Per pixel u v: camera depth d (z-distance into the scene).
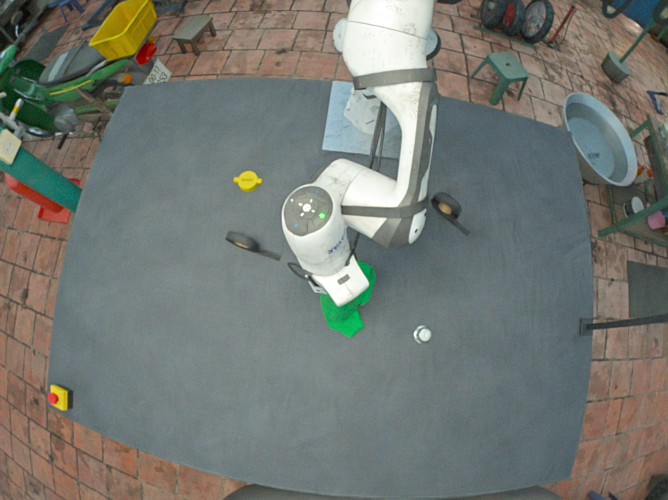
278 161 0.972
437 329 0.847
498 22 1.929
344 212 0.484
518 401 0.787
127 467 1.436
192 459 0.764
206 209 0.940
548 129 1.004
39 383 1.542
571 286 0.863
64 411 0.784
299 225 0.426
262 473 0.757
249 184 0.933
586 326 0.817
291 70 2.042
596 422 1.430
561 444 0.739
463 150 0.976
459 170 0.958
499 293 0.865
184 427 0.788
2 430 1.421
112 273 0.898
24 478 1.331
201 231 0.923
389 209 0.438
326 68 2.041
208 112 1.028
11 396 1.502
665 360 1.478
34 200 0.992
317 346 0.843
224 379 0.823
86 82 1.245
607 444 1.377
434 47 0.634
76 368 0.823
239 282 0.886
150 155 0.994
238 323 0.860
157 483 1.418
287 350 0.842
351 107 0.935
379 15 0.312
